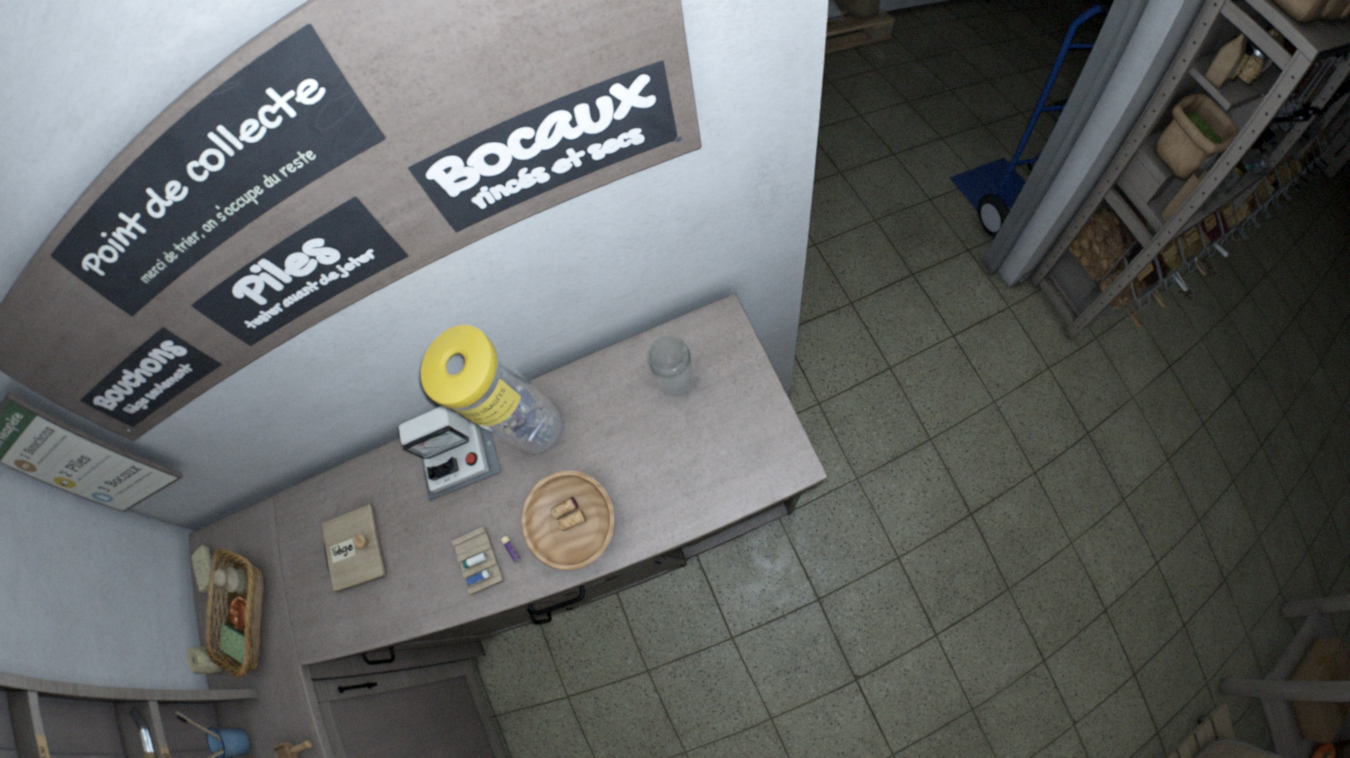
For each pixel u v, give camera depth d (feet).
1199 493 5.054
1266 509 4.758
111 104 0.774
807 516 5.467
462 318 2.558
